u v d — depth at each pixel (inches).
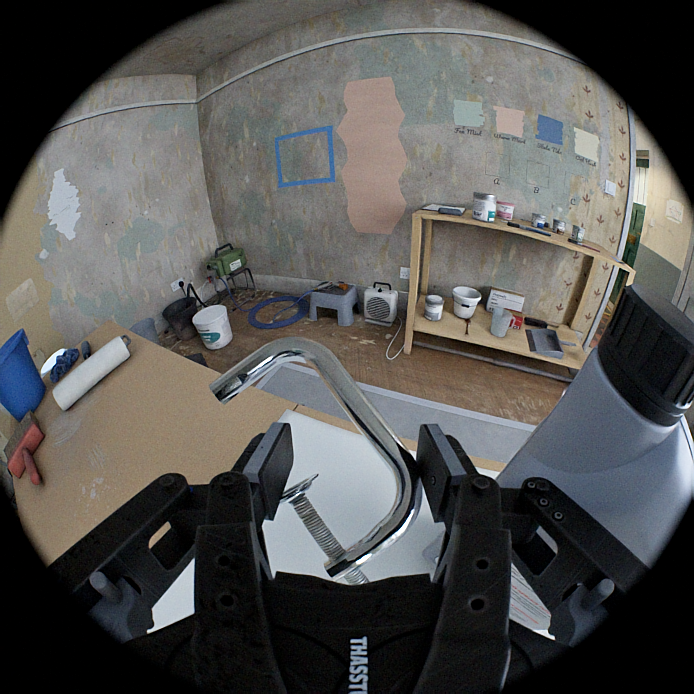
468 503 2.14
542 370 52.78
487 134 39.72
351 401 4.36
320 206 69.00
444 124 42.43
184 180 68.36
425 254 63.40
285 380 57.43
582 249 31.21
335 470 10.93
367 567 7.42
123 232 54.91
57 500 6.86
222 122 58.86
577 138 28.36
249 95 50.32
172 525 2.09
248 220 81.47
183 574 6.45
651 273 47.30
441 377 55.69
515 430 42.39
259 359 4.56
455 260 63.13
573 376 51.49
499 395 49.95
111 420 12.80
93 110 22.36
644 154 31.01
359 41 32.05
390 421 47.30
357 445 11.94
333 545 3.30
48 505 6.21
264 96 49.88
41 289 33.06
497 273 59.80
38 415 11.93
